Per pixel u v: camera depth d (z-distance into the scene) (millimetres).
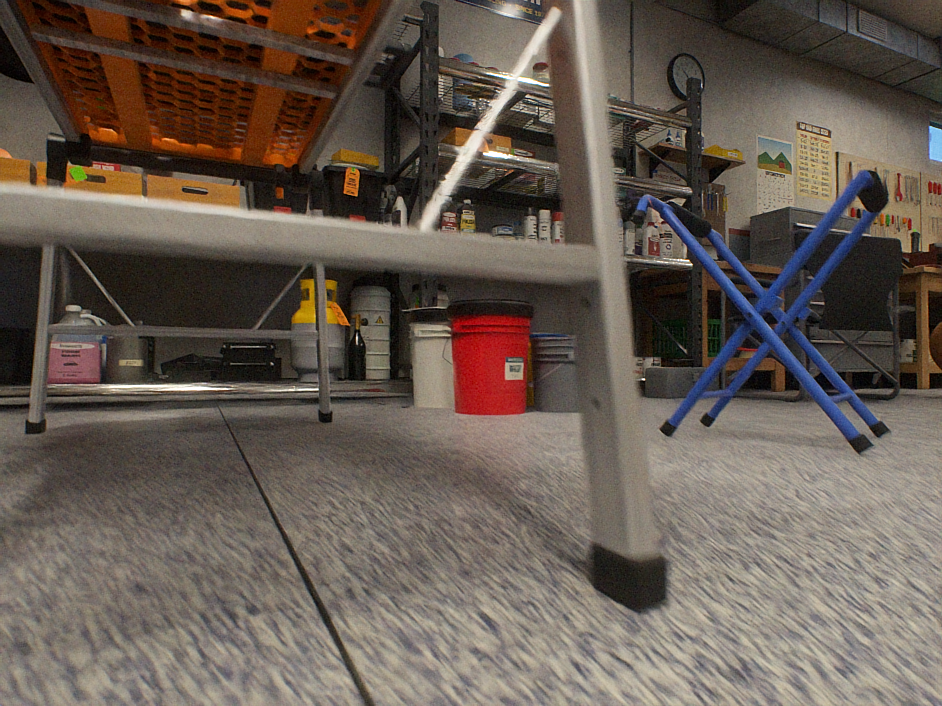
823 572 491
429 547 554
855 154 5025
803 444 1285
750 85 4486
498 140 2858
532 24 3658
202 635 373
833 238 2761
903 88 5211
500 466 994
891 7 4459
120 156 1419
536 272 433
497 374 1988
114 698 303
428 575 481
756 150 4499
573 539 581
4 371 2080
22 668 332
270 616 402
